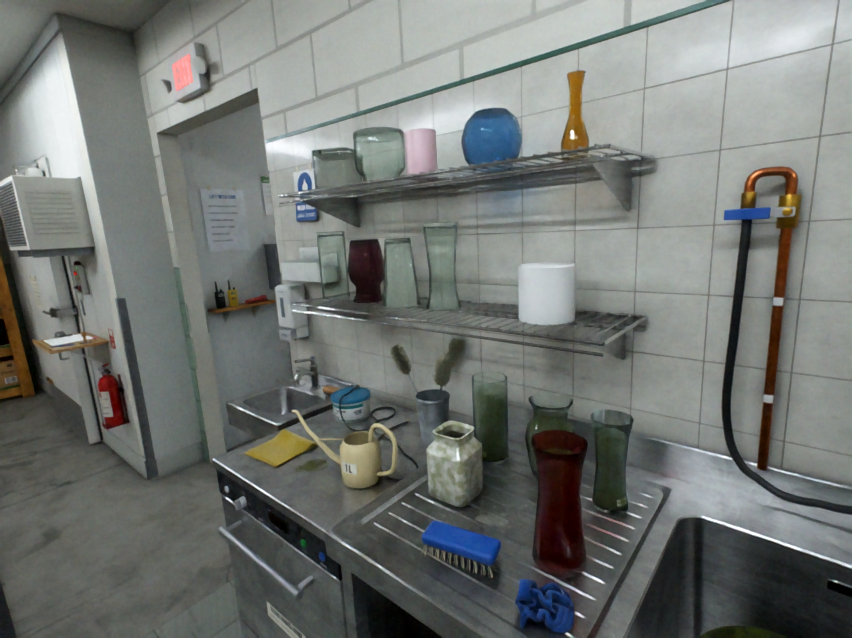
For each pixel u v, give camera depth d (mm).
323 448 1282
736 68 890
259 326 3400
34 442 3632
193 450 3103
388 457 1344
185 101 2376
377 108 1509
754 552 909
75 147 2658
